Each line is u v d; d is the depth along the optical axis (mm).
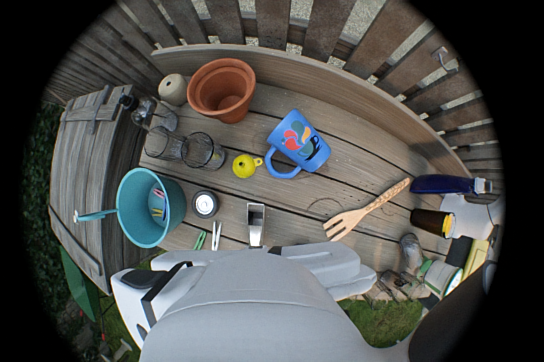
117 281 58
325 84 281
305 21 225
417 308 1179
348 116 352
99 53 229
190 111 366
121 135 420
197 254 162
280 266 67
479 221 161
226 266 66
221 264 71
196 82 259
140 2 97
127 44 263
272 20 216
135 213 335
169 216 276
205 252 169
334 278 112
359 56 241
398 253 371
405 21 76
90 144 374
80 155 380
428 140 259
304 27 230
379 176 360
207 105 304
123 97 189
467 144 225
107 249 450
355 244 375
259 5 174
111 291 445
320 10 155
